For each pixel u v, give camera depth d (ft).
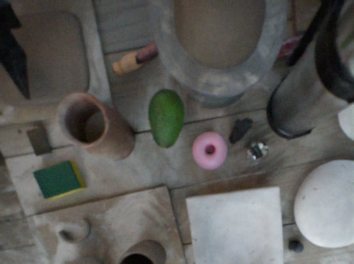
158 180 1.460
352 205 1.343
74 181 1.366
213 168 1.373
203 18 0.836
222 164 1.454
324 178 1.349
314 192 1.362
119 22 1.270
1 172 2.150
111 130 1.072
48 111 1.316
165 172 1.451
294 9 1.262
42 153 1.364
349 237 1.425
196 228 1.383
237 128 1.167
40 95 1.274
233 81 1.020
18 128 1.365
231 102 1.354
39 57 1.235
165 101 1.161
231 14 0.823
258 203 1.374
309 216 1.396
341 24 0.645
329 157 1.469
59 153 1.403
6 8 0.932
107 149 1.140
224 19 0.831
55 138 1.384
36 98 1.277
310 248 1.598
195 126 1.400
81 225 1.464
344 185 1.330
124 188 1.463
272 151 1.448
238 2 0.806
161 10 0.953
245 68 1.010
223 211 1.431
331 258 1.620
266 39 0.990
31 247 2.313
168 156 1.431
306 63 0.851
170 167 1.446
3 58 1.069
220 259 1.506
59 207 1.473
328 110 0.931
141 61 1.277
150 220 1.474
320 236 1.430
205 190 1.485
